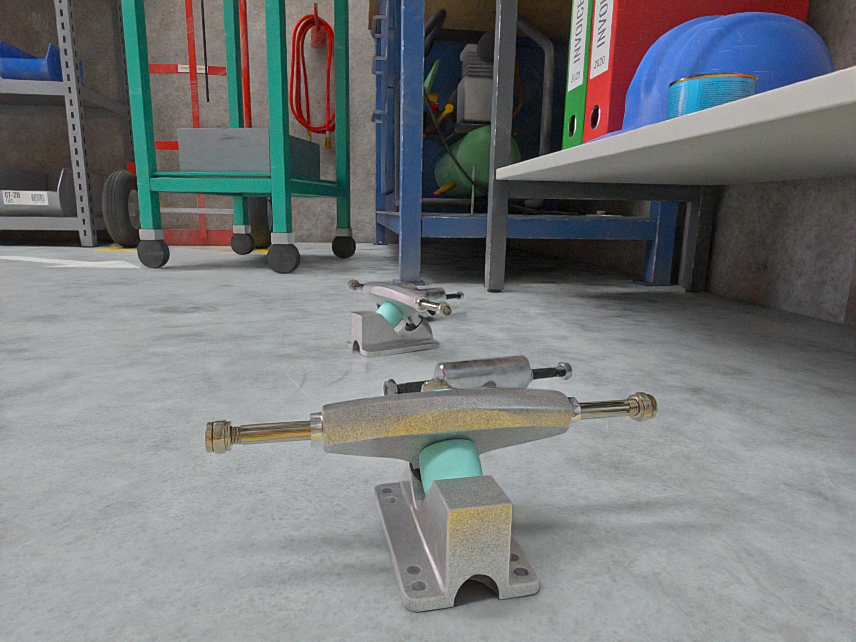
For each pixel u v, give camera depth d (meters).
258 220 1.839
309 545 0.238
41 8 2.083
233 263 1.430
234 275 1.178
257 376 0.475
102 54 2.140
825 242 0.789
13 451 0.322
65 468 0.303
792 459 0.331
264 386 0.448
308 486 0.288
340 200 1.579
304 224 2.364
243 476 0.297
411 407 0.219
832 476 0.310
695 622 0.197
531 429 0.234
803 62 0.537
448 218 1.056
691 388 0.464
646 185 0.989
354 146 2.323
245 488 0.285
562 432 0.242
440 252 1.949
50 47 1.768
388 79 1.512
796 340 0.653
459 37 1.258
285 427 0.216
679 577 0.221
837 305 0.770
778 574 0.224
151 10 2.129
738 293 0.969
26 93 1.750
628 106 0.628
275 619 0.194
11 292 0.898
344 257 1.614
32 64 1.744
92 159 2.212
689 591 0.213
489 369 0.378
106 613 0.196
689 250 1.041
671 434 0.366
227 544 0.237
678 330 0.698
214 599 0.204
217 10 2.156
